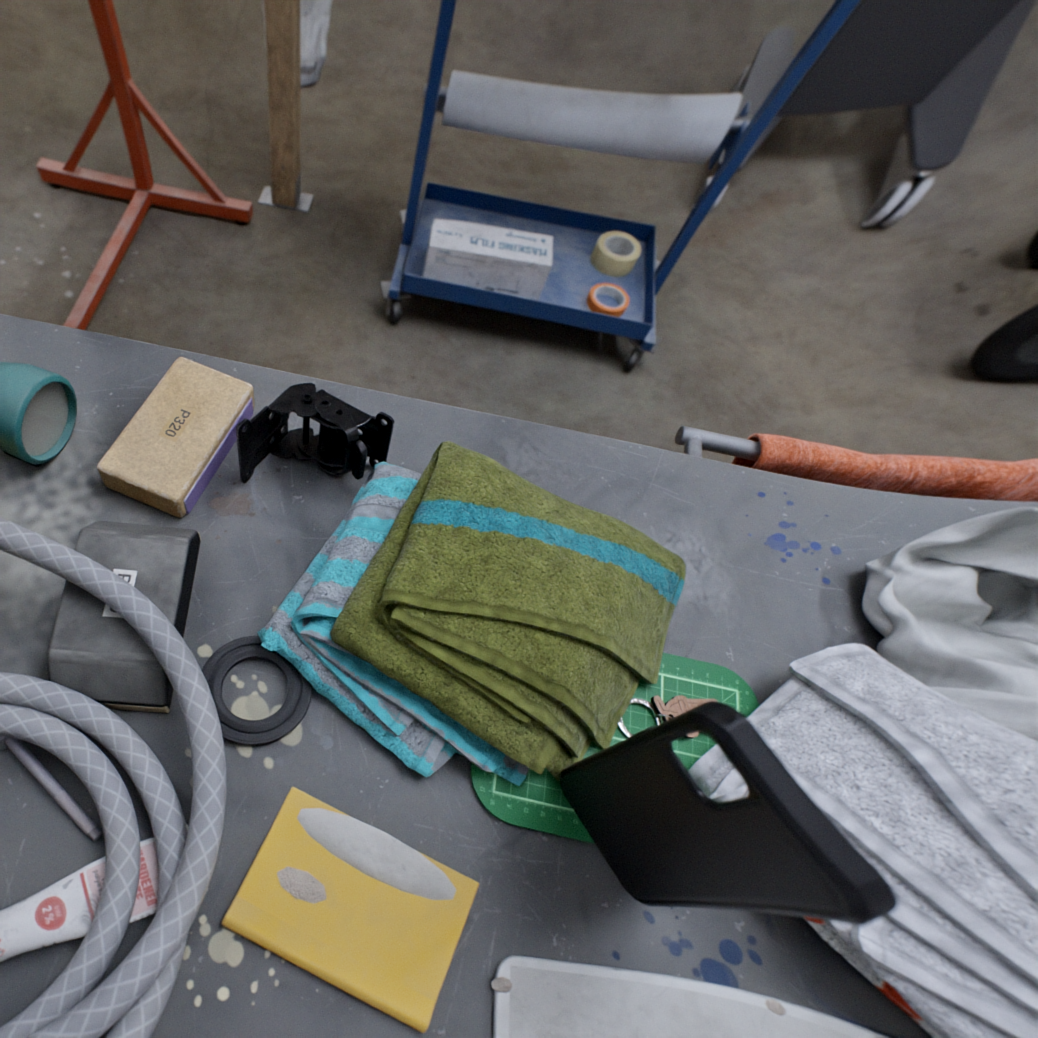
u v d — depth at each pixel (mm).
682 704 412
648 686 422
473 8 2382
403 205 1976
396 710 389
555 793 391
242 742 390
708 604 453
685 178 2093
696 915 371
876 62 1943
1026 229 1960
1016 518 439
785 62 2085
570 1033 339
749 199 2058
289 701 400
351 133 2106
